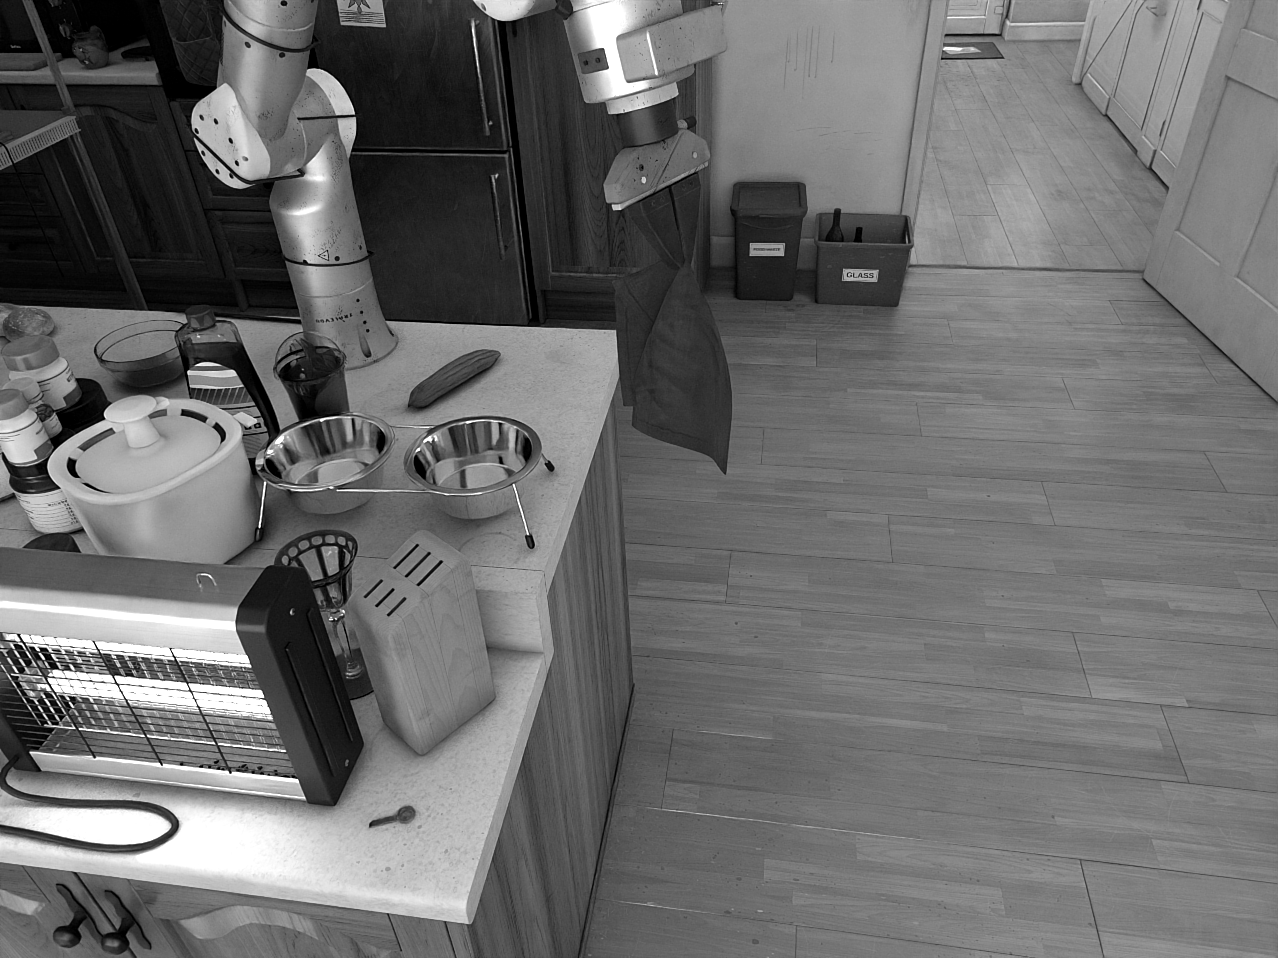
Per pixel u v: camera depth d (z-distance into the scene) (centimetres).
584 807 158.2
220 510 109.2
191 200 347.1
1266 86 293.9
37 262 374.6
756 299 366.6
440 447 119.7
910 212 366.8
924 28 329.0
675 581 240.1
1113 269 376.0
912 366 321.9
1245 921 165.3
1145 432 285.2
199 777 97.5
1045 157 485.8
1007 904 169.1
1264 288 300.1
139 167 342.6
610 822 185.2
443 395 143.0
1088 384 308.3
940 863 175.8
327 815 96.1
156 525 104.0
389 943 100.0
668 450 287.2
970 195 447.5
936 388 309.9
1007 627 223.0
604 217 326.0
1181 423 288.3
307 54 119.6
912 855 177.3
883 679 211.6
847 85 343.9
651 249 330.4
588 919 166.5
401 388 145.1
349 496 114.1
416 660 94.4
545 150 315.4
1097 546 244.8
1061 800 185.5
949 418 295.4
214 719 103.4
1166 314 344.7
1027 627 222.7
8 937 114.9
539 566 110.8
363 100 306.9
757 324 351.0
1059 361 320.8
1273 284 295.9
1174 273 346.6
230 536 111.7
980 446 282.6
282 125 125.6
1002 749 195.5
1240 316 310.3
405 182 321.7
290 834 94.5
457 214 325.8
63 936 103.9
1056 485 266.0
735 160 366.5
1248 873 172.2
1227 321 317.1
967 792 187.7
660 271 88.4
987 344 332.1
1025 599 230.2
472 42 284.8
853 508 261.1
